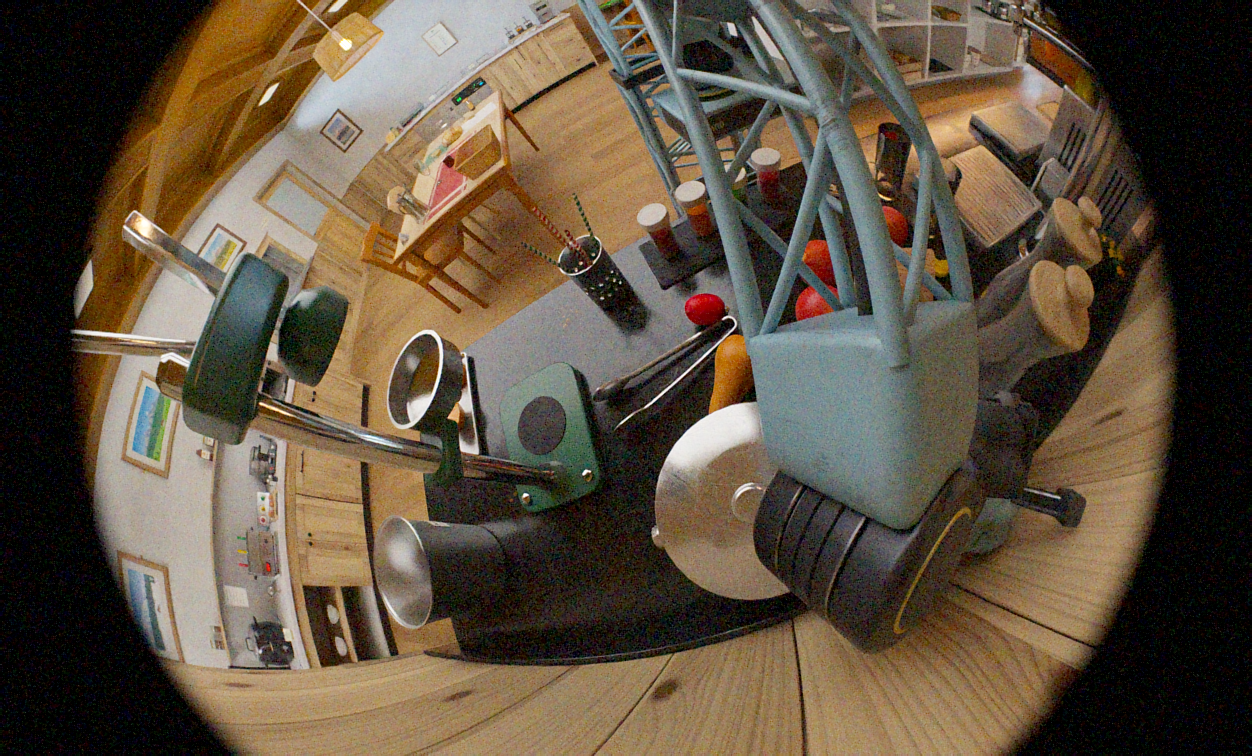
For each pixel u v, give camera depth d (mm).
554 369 550
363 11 1590
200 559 675
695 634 288
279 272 165
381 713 144
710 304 451
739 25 115
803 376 92
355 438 209
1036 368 236
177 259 76
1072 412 136
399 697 192
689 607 361
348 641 1228
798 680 138
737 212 114
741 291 117
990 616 68
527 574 463
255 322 137
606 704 188
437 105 3037
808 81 55
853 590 75
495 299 2152
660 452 455
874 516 76
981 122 332
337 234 3428
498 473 360
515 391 569
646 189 1952
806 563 99
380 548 403
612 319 566
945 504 66
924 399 61
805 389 92
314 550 1391
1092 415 92
